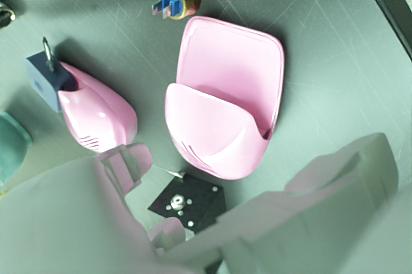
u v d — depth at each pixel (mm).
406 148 209
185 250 73
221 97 250
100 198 70
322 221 69
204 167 265
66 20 325
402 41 169
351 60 191
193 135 239
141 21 267
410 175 221
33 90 499
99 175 85
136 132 396
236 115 215
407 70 177
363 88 198
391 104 195
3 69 510
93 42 325
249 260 70
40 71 354
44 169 806
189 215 348
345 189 72
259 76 222
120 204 75
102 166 103
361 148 92
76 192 71
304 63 209
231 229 74
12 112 636
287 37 204
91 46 331
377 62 183
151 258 58
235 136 221
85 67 366
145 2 250
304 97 227
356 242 72
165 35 262
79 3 296
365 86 197
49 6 326
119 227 62
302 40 199
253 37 208
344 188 71
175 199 358
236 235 69
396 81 184
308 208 68
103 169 98
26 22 372
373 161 93
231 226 75
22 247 57
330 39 189
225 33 219
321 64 203
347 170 84
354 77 197
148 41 278
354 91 203
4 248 58
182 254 71
